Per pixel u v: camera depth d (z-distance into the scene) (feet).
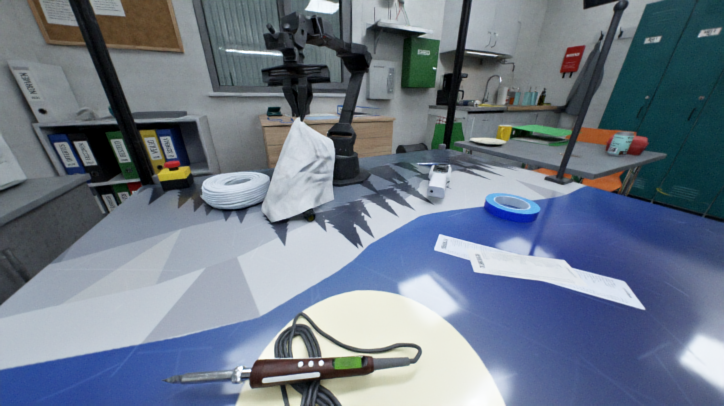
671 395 0.712
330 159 1.919
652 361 0.806
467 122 7.541
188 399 0.700
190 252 1.362
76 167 4.516
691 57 5.879
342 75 7.195
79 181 2.494
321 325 0.934
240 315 0.973
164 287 1.112
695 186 6.149
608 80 8.456
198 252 1.363
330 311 0.995
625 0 1.888
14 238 1.801
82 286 1.111
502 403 0.696
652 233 1.579
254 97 6.297
